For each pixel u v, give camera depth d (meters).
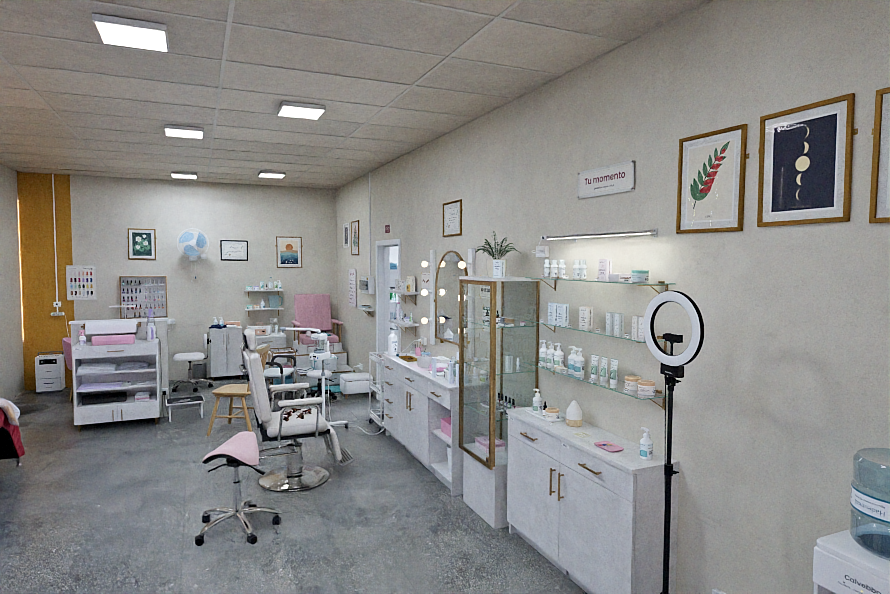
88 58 3.395
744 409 2.497
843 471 2.118
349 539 3.783
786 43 2.289
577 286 3.575
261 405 4.475
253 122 4.974
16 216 7.805
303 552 3.613
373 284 7.638
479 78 3.745
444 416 4.917
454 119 4.842
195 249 8.547
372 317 7.762
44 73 3.680
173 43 3.157
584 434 3.266
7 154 6.544
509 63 3.462
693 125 2.722
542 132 3.900
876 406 2.011
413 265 6.261
